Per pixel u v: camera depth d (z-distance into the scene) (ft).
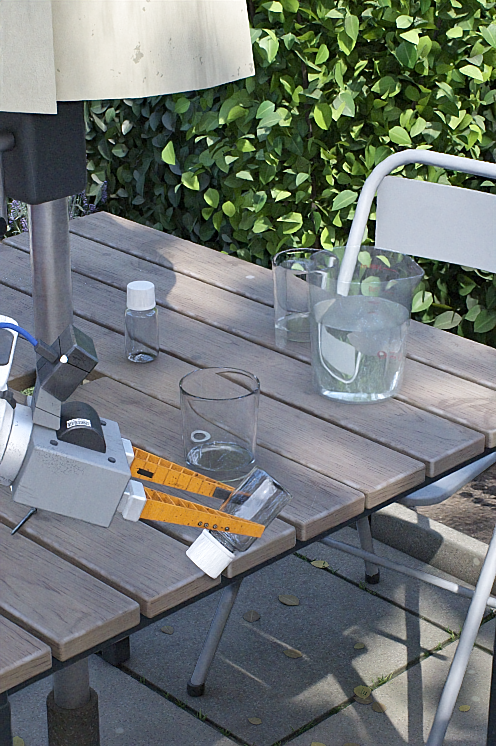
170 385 5.987
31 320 6.567
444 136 9.666
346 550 8.382
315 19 9.145
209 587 4.811
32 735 8.037
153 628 8.917
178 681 8.459
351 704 8.276
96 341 6.368
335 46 9.051
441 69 8.810
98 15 4.895
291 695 8.347
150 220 12.998
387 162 8.280
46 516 5.079
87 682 6.578
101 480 3.924
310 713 8.206
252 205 10.022
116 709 8.235
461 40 9.001
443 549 9.459
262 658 8.653
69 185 5.690
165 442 5.555
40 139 5.541
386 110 8.931
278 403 5.845
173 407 5.816
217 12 5.132
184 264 7.170
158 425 5.677
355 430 5.666
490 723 6.640
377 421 5.710
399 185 8.300
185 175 10.163
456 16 8.859
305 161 9.533
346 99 9.092
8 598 4.639
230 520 4.086
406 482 5.364
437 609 9.102
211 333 6.445
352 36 8.783
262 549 4.934
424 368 6.133
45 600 4.629
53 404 3.932
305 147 9.557
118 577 4.745
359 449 5.509
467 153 10.496
